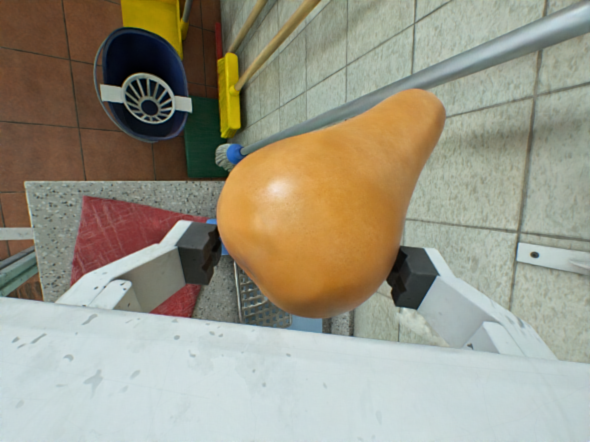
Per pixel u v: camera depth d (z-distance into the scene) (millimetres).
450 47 333
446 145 347
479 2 301
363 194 67
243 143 1063
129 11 1014
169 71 1014
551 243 264
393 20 402
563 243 256
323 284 67
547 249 263
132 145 1072
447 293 77
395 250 75
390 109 98
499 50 217
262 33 818
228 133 1009
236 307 462
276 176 66
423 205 384
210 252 89
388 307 459
